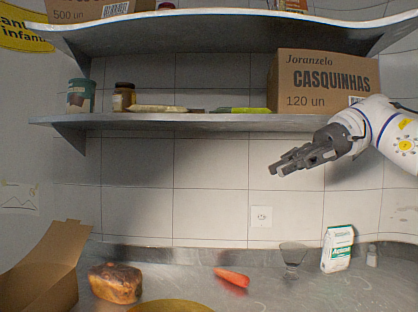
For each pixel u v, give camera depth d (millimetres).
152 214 892
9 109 923
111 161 900
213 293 675
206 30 710
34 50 916
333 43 724
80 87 669
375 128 437
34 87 919
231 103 882
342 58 619
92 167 903
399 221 850
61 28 634
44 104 916
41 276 553
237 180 880
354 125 433
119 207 898
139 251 876
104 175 901
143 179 895
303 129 764
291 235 870
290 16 605
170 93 892
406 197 850
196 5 890
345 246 753
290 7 743
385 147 423
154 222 892
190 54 890
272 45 799
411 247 831
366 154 860
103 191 901
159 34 734
